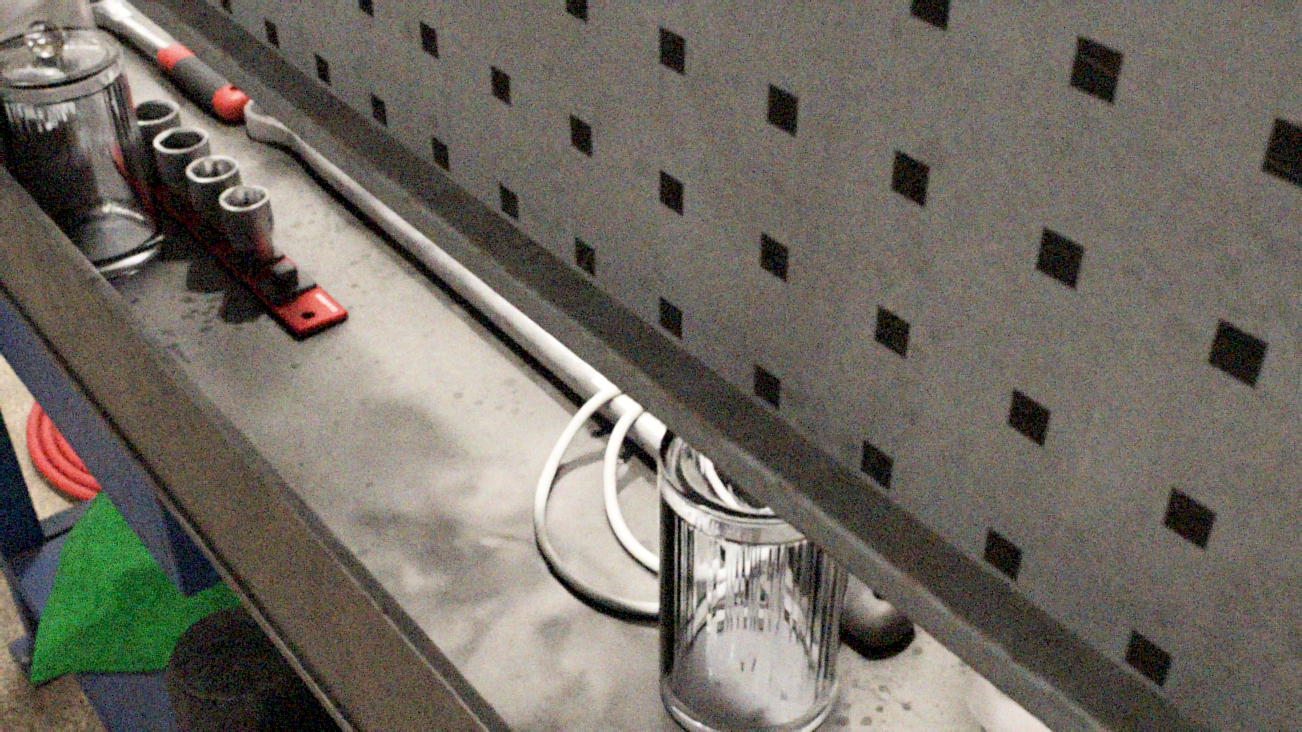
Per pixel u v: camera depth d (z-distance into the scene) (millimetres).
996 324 296
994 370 302
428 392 790
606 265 410
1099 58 252
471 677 633
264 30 540
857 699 623
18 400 2242
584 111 388
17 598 1743
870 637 635
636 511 715
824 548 347
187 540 1197
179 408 646
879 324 325
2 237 819
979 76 275
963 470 322
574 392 790
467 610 664
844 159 314
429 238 457
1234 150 238
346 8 478
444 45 435
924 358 318
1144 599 293
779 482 353
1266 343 247
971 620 316
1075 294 276
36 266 775
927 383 320
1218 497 268
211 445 627
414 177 467
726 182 350
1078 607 309
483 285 839
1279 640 269
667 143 363
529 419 772
